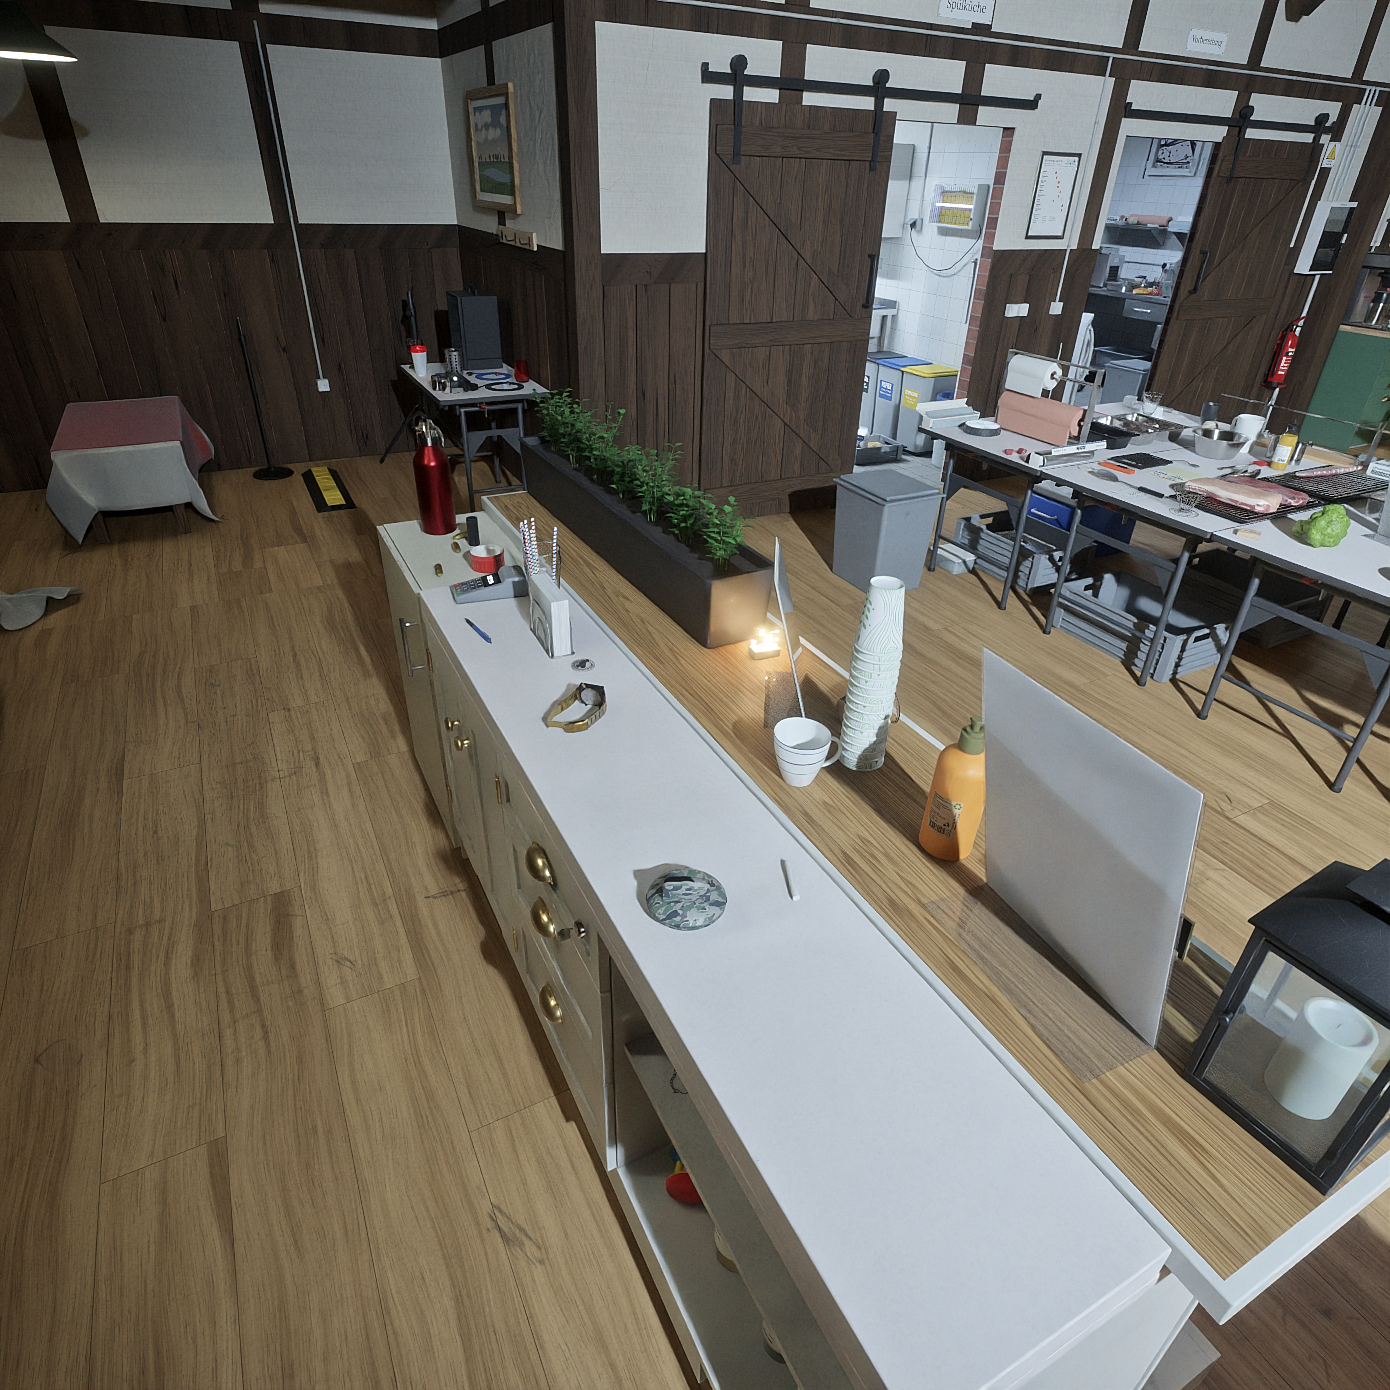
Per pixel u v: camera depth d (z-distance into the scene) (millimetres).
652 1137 1615
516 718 1609
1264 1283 816
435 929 2361
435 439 2361
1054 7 4619
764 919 1196
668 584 1918
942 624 4070
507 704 1650
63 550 4502
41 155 4614
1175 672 3666
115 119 4683
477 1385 1485
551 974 1665
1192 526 3151
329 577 4314
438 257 5719
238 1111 1896
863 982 1107
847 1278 810
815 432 5130
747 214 4322
